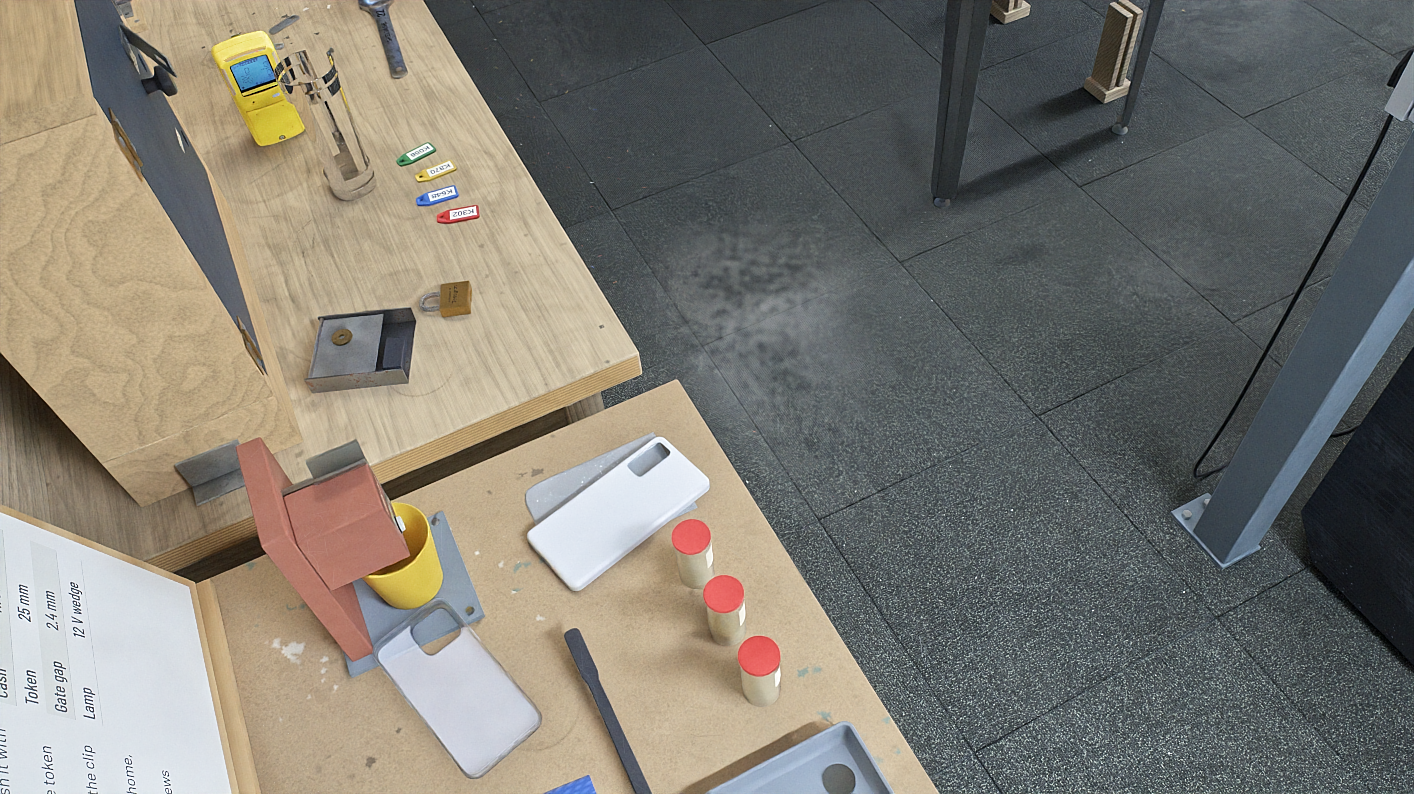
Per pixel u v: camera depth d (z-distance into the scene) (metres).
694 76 2.893
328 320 1.130
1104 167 2.554
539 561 0.952
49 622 0.759
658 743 0.842
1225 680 1.758
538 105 2.861
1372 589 1.739
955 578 1.908
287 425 1.029
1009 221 2.462
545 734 0.853
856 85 2.818
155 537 0.996
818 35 2.971
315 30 1.516
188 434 0.982
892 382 2.193
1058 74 2.789
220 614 0.938
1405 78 1.201
